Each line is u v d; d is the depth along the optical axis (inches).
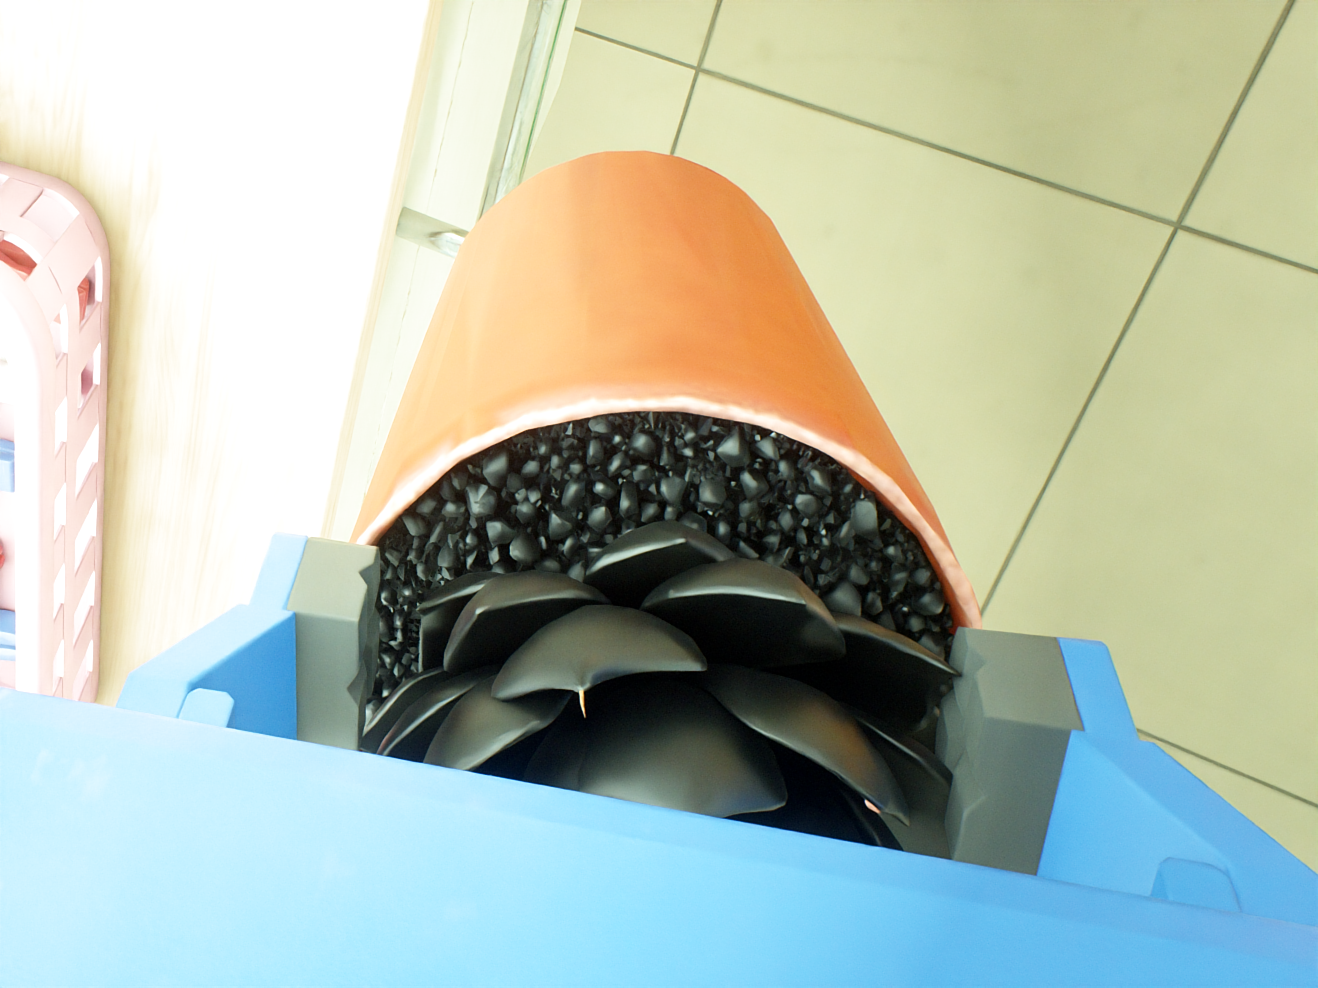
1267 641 45.25
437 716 7.68
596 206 9.24
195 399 19.28
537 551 8.15
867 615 7.90
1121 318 43.29
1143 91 40.77
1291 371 42.00
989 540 47.57
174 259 18.52
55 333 19.65
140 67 17.61
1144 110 40.94
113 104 17.99
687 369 7.56
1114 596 46.63
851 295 46.28
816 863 5.43
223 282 18.35
